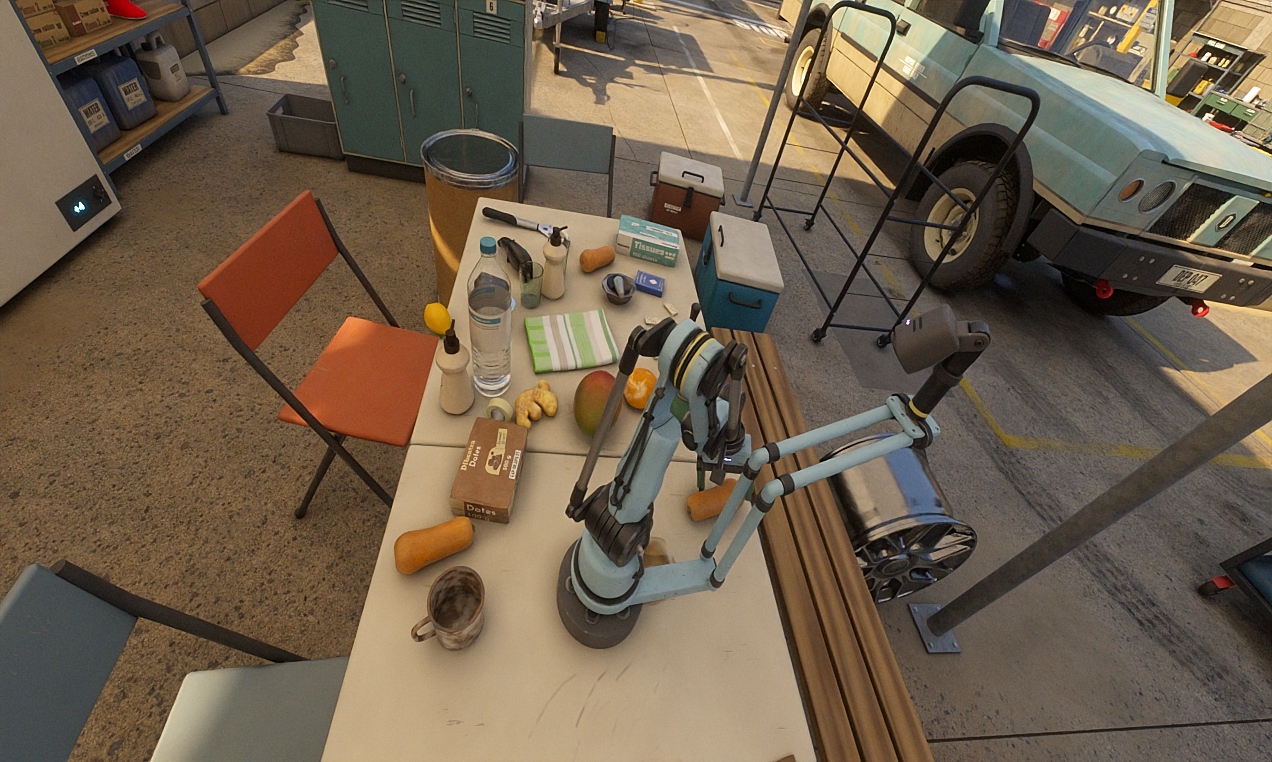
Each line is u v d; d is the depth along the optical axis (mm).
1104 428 2765
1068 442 2609
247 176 2632
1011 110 2920
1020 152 2813
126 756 1102
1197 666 1855
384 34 2427
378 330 1465
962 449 2392
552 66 4920
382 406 1292
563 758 654
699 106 5067
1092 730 1618
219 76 3307
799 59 5584
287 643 1304
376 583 747
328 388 1293
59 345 1739
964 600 1580
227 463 1587
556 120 1881
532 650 732
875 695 1087
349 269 2318
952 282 3243
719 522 716
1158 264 2593
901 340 605
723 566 708
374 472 1673
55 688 608
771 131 5023
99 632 666
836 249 3546
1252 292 2785
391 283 2315
